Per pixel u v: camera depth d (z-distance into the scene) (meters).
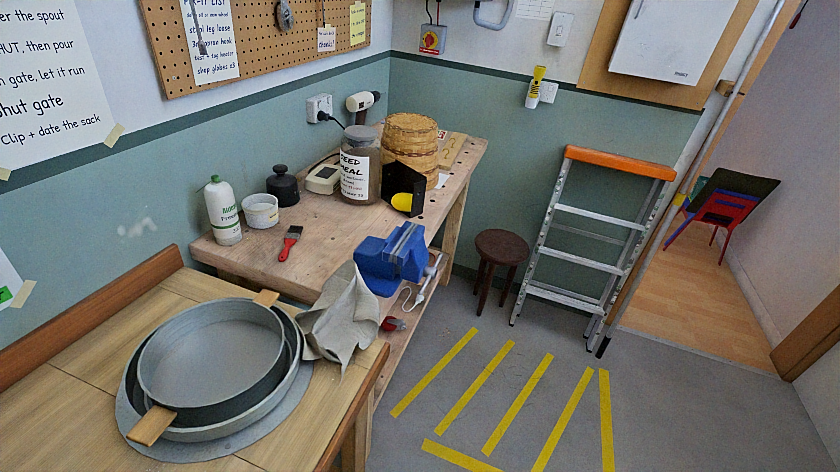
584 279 2.080
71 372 0.709
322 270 0.952
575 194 1.854
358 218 1.159
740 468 1.572
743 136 3.139
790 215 2.333
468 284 2.320
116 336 0.781
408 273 0.892
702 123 1.529
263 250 0.990
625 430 1.654
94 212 0.743
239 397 0.642
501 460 1.496
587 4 1.458
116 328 0.797
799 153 2.417
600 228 1.900
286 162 1.280
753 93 3.182
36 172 0.637
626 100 1.577
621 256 1.818
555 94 1.627
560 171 1.702
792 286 2.152
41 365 0.714
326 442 0.656
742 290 2.550
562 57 1.576
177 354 0.747
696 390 1.865
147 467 0.597
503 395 1.729
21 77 0.585
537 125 1.748
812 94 2.459
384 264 0.901
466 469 1.455
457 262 2.319
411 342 1.917
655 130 1.597
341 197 1.250
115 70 0.708
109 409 0.662
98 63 0.678
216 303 0.791
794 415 1.808
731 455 1.613
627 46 1.387
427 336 1.959
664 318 2.260
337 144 1.573
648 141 1.627
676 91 1.490
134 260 0.853
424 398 1.676
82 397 0.674
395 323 1.637
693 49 1.327
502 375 1.815
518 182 1.922
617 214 1.834
